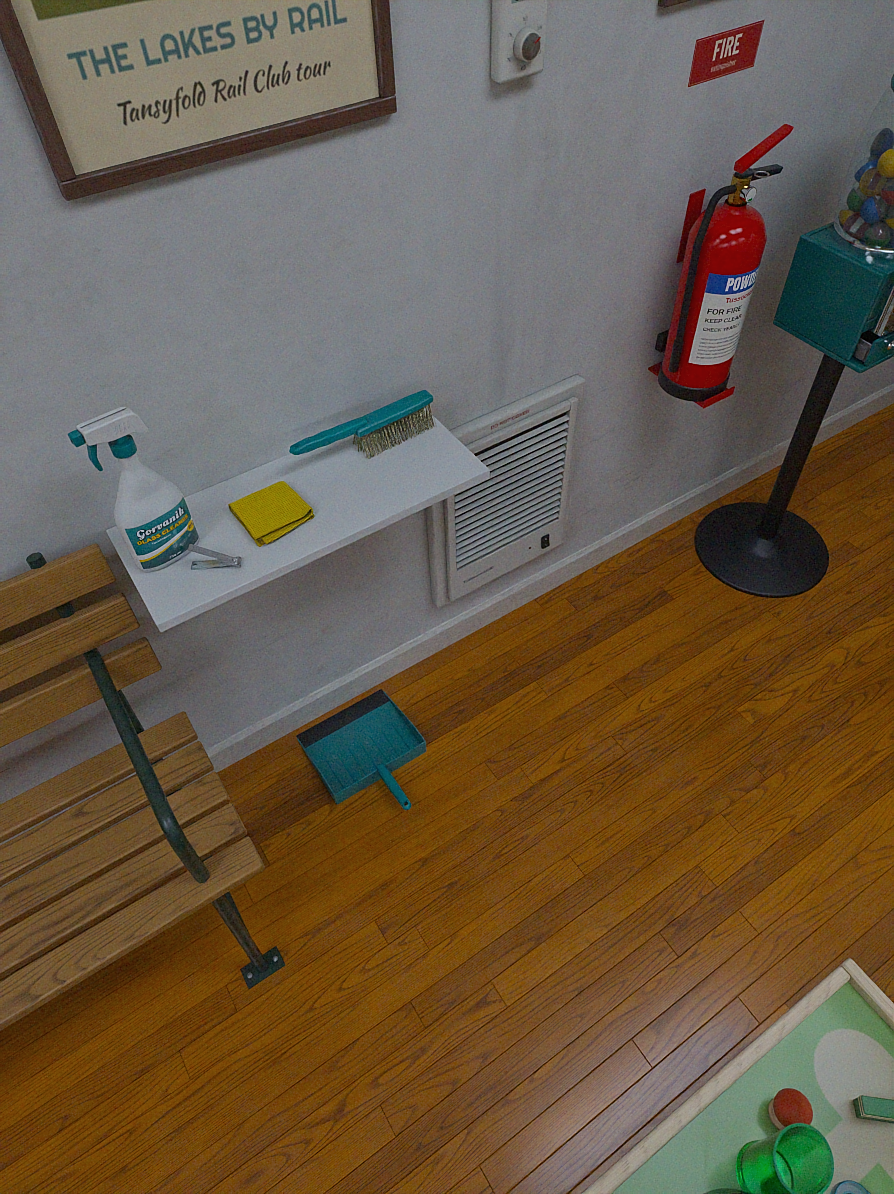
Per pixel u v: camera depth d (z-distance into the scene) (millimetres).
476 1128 1452
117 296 1098
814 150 1710
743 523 2362
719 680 2049
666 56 1350
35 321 1061
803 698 2008
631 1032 1543
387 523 1334
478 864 1758
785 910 1680
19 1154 1449
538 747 1939
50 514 1251
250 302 1211
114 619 1342
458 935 1664
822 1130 1056
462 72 1169
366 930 1675
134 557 1233
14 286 1021
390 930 1674
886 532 2365
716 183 1607
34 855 1344
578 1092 1483
